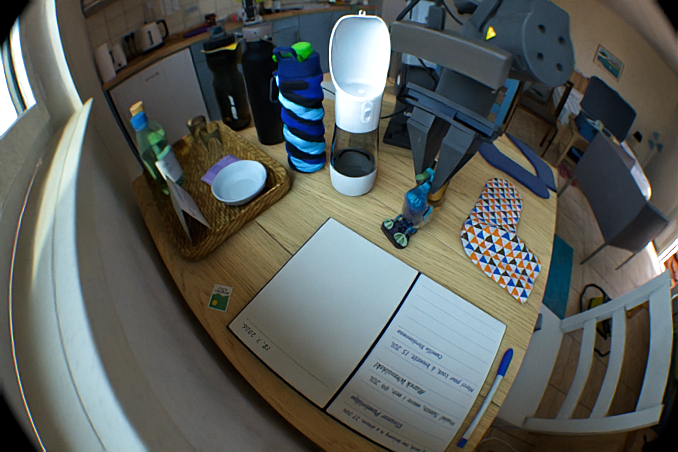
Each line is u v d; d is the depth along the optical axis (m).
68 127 0.201
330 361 0.237
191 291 0.285
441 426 0.186
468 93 0.181
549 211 0.392
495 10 0.114
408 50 0.146
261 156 0.422
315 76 0.287
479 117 0.176
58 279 0.062
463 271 0.315
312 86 0.293
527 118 2.356
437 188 0.268
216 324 0.262
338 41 0.236
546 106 2.890
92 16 0.468
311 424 0.199
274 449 0.148
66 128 0.201
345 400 0.210
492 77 0.114
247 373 0.230
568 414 0.239
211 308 0.273
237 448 0.110
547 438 0.419
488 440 0.606
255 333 0.251
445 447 0.168
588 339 0.353
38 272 0.059
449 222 0.367
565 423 0.225
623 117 1.044
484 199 0.389
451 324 0.261
